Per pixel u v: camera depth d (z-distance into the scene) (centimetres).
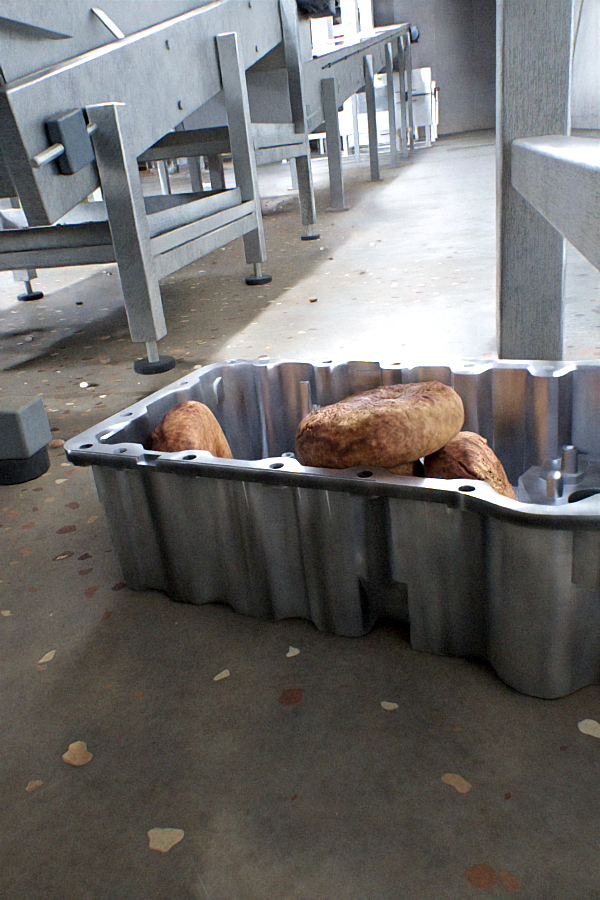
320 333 118.0
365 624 45.3
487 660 41.8
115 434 52.0
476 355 97.8
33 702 43.3
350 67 385.6
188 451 46.2
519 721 37.9
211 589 49.7
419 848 31.9
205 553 48.6
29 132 82.4
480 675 41.3
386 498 40.4
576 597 36.5
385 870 31.2
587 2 1003.7
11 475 73.2
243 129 154.7
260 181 640.4
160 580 51.8
